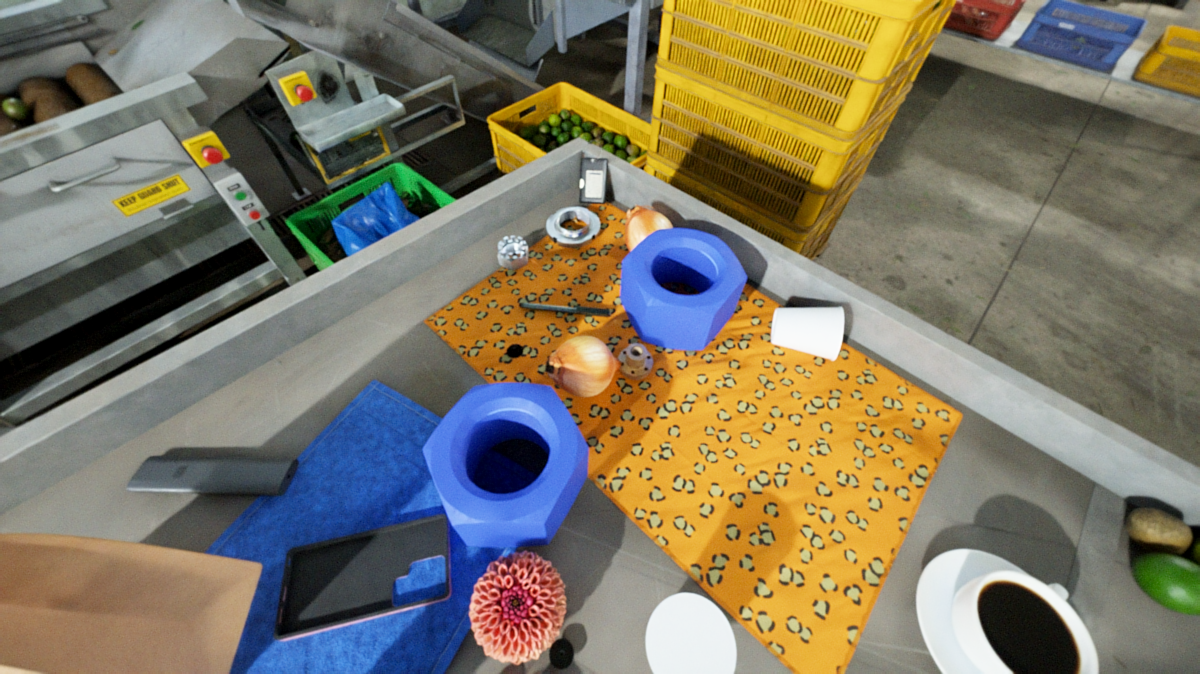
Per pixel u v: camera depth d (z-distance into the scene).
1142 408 1.402
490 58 1.698
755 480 0.559
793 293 0.714
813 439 0.591
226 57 1.176
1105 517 0.535
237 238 1.425
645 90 2.563
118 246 1.177
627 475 0.562
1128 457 0.519
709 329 0.623
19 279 1.073
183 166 1.182
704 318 0.607
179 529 0.525
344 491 0.546
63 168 1.027
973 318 1.608
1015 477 0.564
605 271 0.766
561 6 1.833
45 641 0.311
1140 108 2.466
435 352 0.670
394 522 0.526
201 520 0.530
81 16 1.462
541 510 0.443
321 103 1.366
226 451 0.580
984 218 1.925
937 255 1.793
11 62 1.413
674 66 1.328
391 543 0.510
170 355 0.583
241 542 0.512
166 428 0.598
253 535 0.517
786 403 0.621
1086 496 0.551
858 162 1.338
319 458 0.570
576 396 0.627
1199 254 1.802
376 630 0.464
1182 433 1.354
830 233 1.701
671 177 1.581
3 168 0.966
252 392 0.630
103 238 1.143
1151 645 0.463
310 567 0.495
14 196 0.996
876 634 0.467
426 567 0.498
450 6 3.039
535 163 0.832
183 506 0.540
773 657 0.456
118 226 1.152
